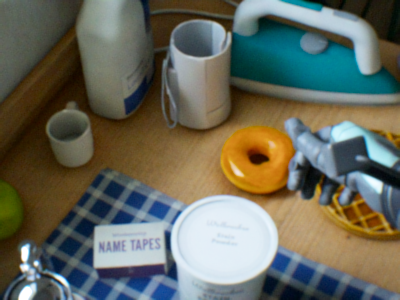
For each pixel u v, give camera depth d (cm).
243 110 96.9
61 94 101.4
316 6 90.0
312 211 83.8
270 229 67.7
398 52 103.4
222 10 113.0
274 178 84.1
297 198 85.4
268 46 95.1
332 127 57.2
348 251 79.1
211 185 87.9
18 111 92.6
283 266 78.1
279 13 91.8
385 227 79.3
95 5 85.7
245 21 95.1
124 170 90.6
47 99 98.6
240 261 65.0
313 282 76.1
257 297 70.4
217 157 91.2
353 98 94.6
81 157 90.2
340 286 75.3
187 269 64.5
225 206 70.2
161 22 111.7
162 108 98.2
